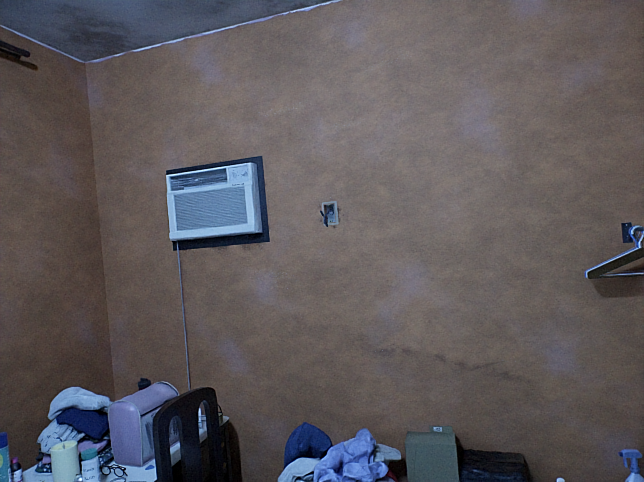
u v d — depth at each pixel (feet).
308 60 7.883
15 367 7.287
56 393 7.963
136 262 9.022
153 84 8.801
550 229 6.851
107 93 9.118
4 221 7.321
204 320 8.612
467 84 7.139
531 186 6.912
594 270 6.226
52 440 6.509
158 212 8.844
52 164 8.292
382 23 7.498
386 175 7.544
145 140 8.887
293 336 8.097
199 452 6.783
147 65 8.829
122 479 6.275
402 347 7.542
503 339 7.084
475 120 7.119
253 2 7.565
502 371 7.100
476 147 7.125
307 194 7.952
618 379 6.642
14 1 6.928
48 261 8.037
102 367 9.007
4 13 7.229
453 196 7.244
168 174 8.745
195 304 8.659
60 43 8.378
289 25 7.967
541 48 6.823
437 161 7.302
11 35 7.724
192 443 6.668
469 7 7.101
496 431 7.149
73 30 7.951
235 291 8.407
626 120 6.528
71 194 8.644
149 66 8.817
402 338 7.538
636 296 6.549
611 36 6.555
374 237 7.629
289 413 8.158
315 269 7.945
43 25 7.696
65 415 6.757
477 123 7.112
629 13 6.483
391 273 7.563
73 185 8.707
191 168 8.594
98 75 9.170
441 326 7.351
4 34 7.602
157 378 8.951
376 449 7.159
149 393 6.985
